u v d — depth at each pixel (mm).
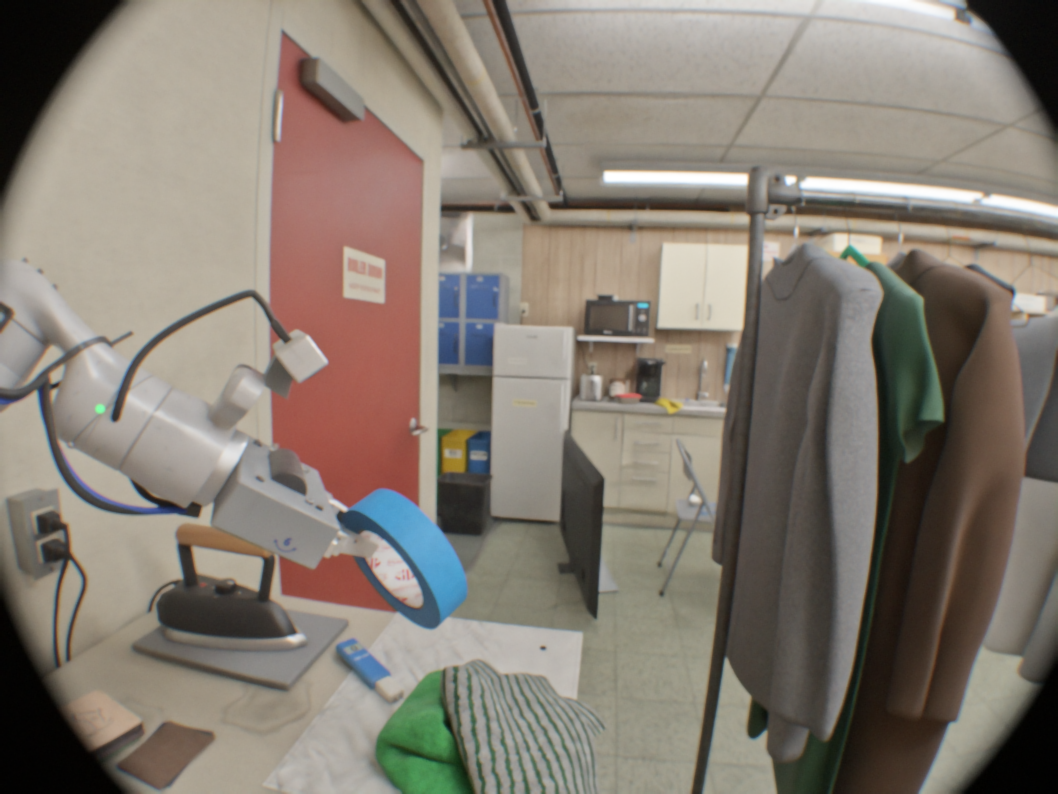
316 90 1127
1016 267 3574
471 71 1639
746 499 935
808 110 2152
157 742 474
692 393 4033
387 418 1711
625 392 3850
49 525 528
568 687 647
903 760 646
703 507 2805
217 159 868
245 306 987
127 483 723
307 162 1161
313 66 1081
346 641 690
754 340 837
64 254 593
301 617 757
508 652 720
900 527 706
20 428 543
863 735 715
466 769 488
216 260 895
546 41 1762
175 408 320
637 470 3593
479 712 498
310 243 1206
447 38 1430
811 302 698
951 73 1631
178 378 824
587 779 494
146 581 757
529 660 703
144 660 618
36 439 568
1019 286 3586
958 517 574
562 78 2040
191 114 790
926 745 626
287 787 453
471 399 4278
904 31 1449
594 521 2353
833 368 601
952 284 633
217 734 511
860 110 2084
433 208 2032
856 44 1585
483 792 439
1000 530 560
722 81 1977
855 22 1456
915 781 629
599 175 3315
